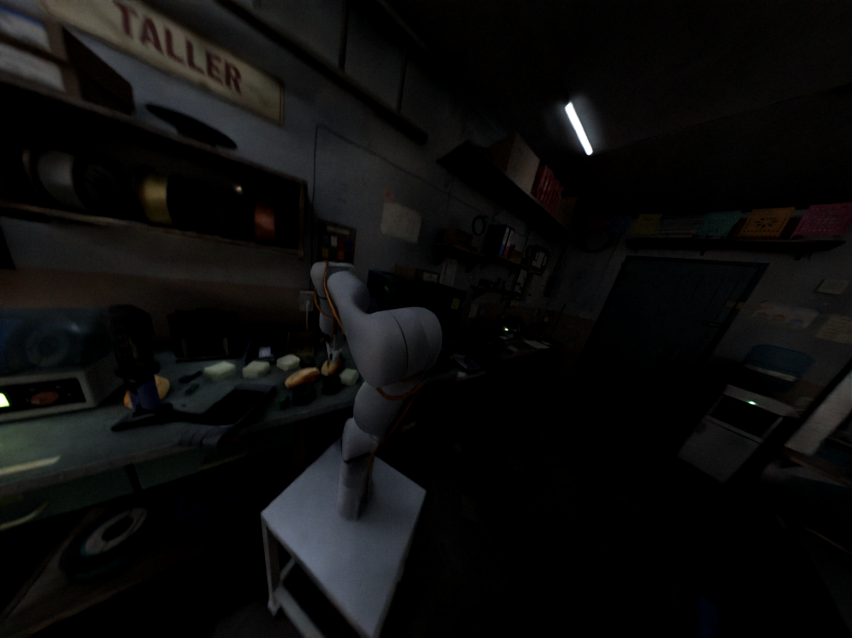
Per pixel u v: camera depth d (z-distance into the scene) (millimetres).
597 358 2599
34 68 383
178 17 564
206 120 662
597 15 720
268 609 659
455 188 1344
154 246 690
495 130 1357
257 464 898
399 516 547
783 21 612
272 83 715
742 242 1587
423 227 1304
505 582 840
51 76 397
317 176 893
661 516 1247
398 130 1020
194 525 625
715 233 1419
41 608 463
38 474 348
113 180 555
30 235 545
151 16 535
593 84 968
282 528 474
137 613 594
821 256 1405
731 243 1654
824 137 925
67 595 489
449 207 1369
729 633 667
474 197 1467
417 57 914
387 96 941
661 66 827
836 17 569
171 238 707
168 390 589
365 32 815
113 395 534
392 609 714
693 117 1006
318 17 725
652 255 2177
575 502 1238
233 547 780
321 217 957
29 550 650
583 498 1273
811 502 585
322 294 421
